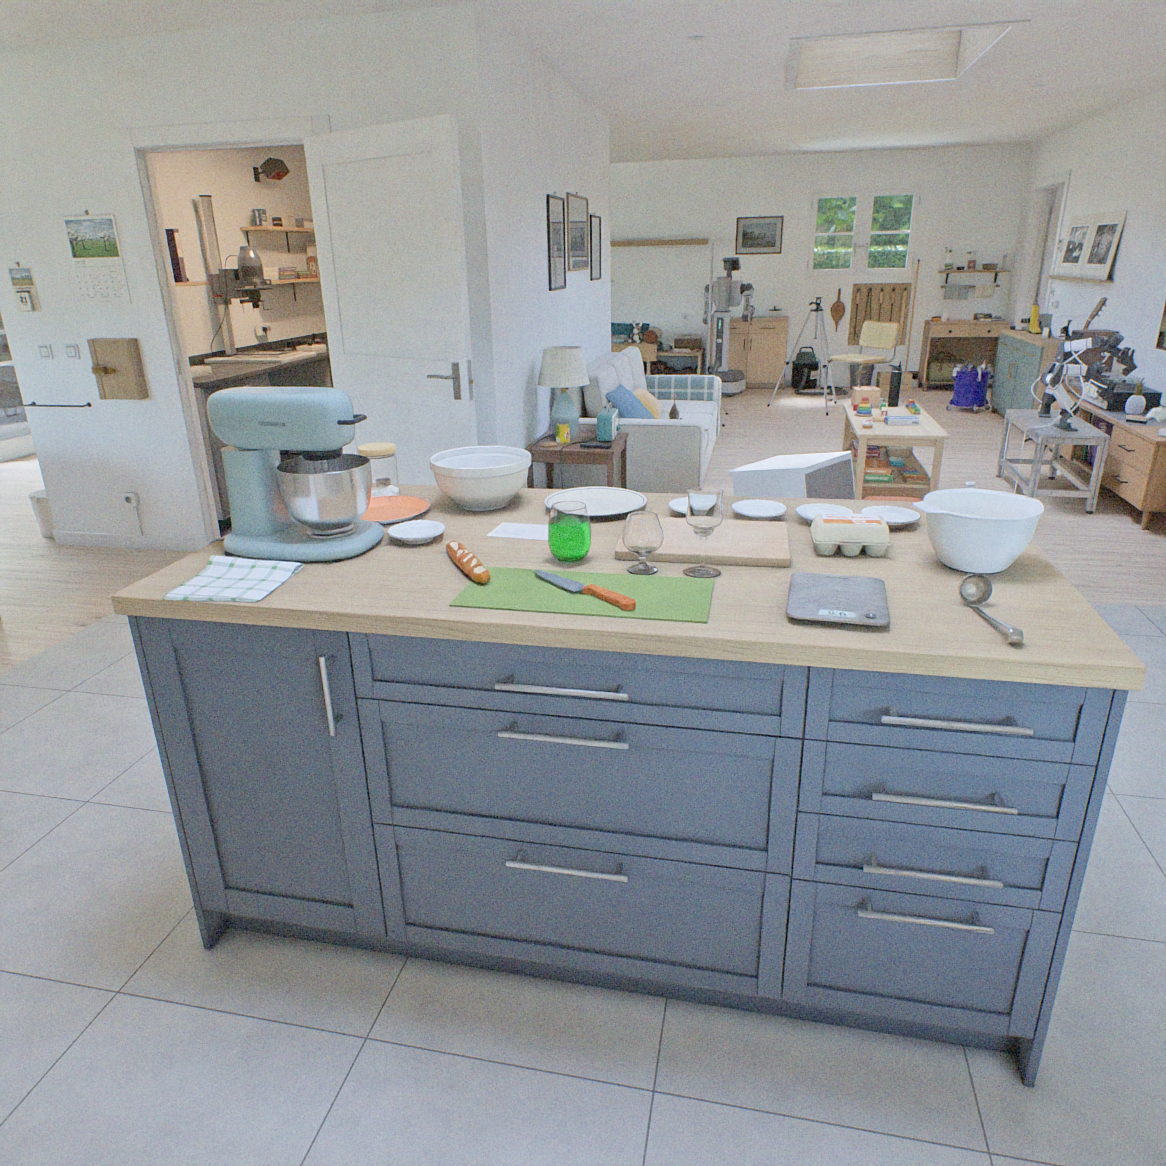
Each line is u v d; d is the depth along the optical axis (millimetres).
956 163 8908
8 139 4133
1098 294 6724
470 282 3892
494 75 3785
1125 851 2230
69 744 2857
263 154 6174
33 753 2809
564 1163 1497
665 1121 1565
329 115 3766
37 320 4454
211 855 1871
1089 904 2054
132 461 4636
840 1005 1640
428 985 1872
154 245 4164
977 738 1386
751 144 8269
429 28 3554
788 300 9736
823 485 3696
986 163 8850
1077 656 1308
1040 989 1529
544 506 2166
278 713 1697
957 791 1436
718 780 1530
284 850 1828
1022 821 1421
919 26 4018
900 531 1906
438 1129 1561
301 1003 1834
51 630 3763
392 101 3688
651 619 1477
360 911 1832
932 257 9265
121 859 2295
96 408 4567
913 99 5990
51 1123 1590
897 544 1823
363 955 1957
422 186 3432
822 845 1531
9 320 4491
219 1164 1510
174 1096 1636
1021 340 7220
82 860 2295
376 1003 1830
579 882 1683
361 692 1624
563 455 4492
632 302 10118
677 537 1834
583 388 5068
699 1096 1610
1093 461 5476
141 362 4404
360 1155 1519
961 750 1399
